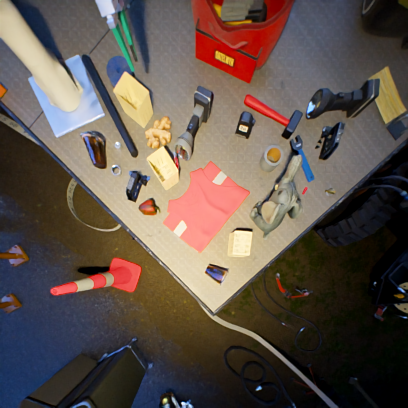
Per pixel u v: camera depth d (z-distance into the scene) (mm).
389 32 602
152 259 1713
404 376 1927
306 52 630
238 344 1866
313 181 699
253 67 580
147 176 692
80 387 1268
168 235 729
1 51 622
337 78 643
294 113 621
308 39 623
